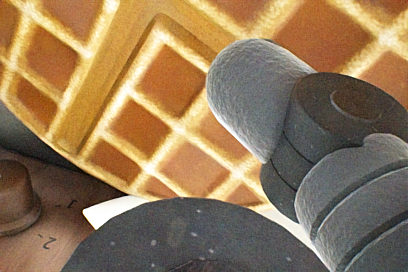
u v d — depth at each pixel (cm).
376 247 6.4
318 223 7.5
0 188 17.2
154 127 15.4
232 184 15.4
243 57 9.4
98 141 16.7
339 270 7.1
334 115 7.9
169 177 16.5
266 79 8.9
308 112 7.8
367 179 7.0
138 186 17.3
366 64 11.3
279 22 11.6
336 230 7.0
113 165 17.4
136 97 14.7
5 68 16.2
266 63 9.1
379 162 7.1
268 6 11.4
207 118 14.4
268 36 11.9
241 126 9.3
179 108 14.6
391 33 10.6
